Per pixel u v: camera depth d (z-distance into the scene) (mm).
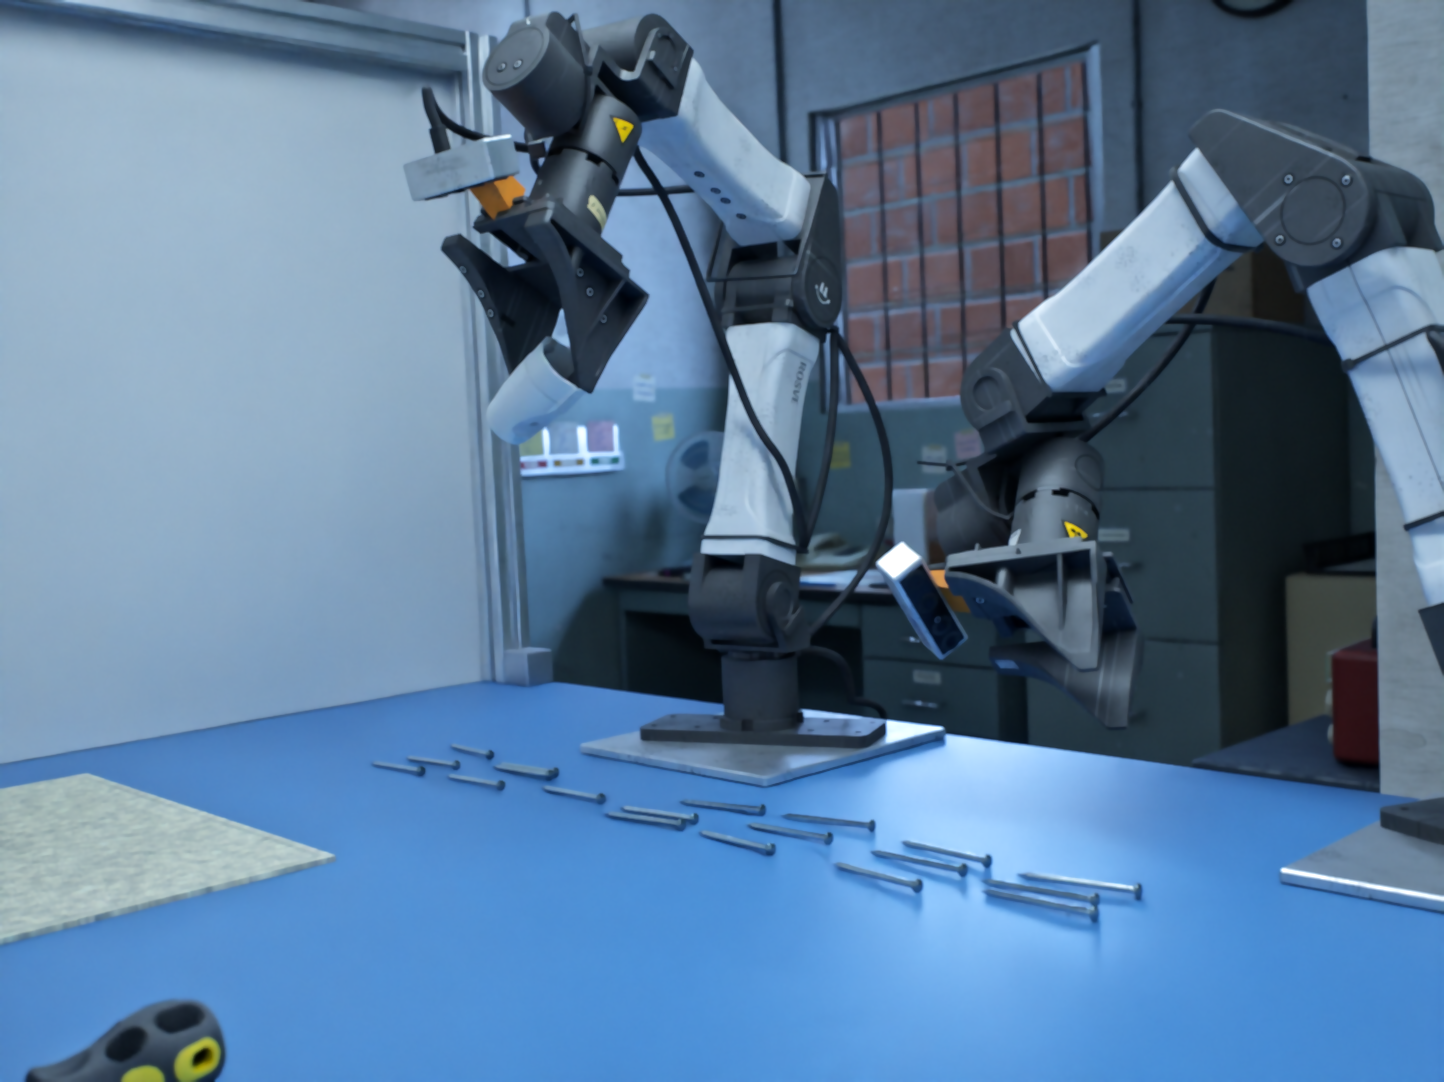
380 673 1603
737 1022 672
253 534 1500
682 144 1153
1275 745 2017
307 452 1539
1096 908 785
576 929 811
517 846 985
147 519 1425
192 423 1454
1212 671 3079
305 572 1540
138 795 1169
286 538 1525
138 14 1372
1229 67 3612
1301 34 3482
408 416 1621
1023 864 893
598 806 1084
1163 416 3112
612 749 1241
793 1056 632
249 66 1488
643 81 1071
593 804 1090
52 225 1360
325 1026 689
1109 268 980
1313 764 1899
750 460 1235
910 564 1002
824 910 824
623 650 4466
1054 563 945
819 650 1288
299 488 1534
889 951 754
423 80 1627
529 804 1099
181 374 1446
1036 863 894
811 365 1276
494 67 1029
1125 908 804
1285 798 1018
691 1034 661
